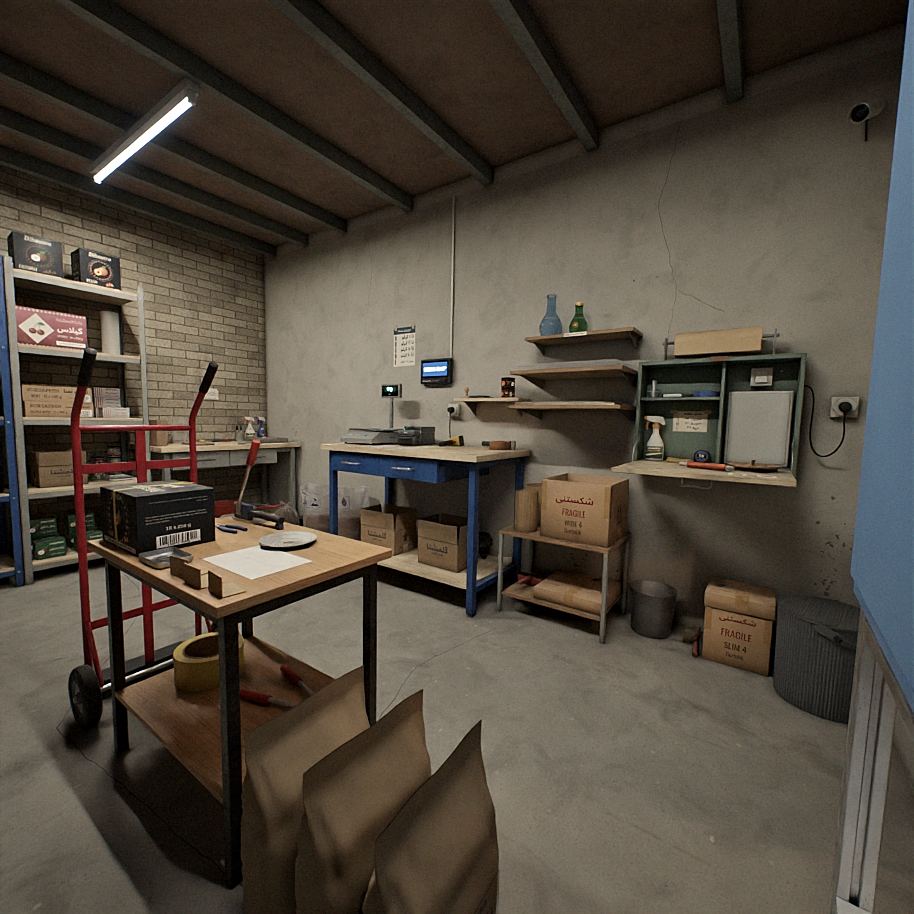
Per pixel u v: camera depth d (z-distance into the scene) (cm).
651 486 230.5
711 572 216.9
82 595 152.9
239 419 406.9
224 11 169.9
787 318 193.9
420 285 310.2
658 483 228.4
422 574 249.0
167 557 113.1
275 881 83.7
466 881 74.2
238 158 267.0
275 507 416.5
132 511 115.6
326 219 332.9
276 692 133.4
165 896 94.7
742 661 186.7
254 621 222.0
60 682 168.8
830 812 118.6
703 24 171.4
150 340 344.3
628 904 94.9
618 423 238.2
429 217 302.1
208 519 129.4
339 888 74.9
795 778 129.8
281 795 84.6
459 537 250.2
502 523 283.7
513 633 214.8
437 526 256.9
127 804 116.8
